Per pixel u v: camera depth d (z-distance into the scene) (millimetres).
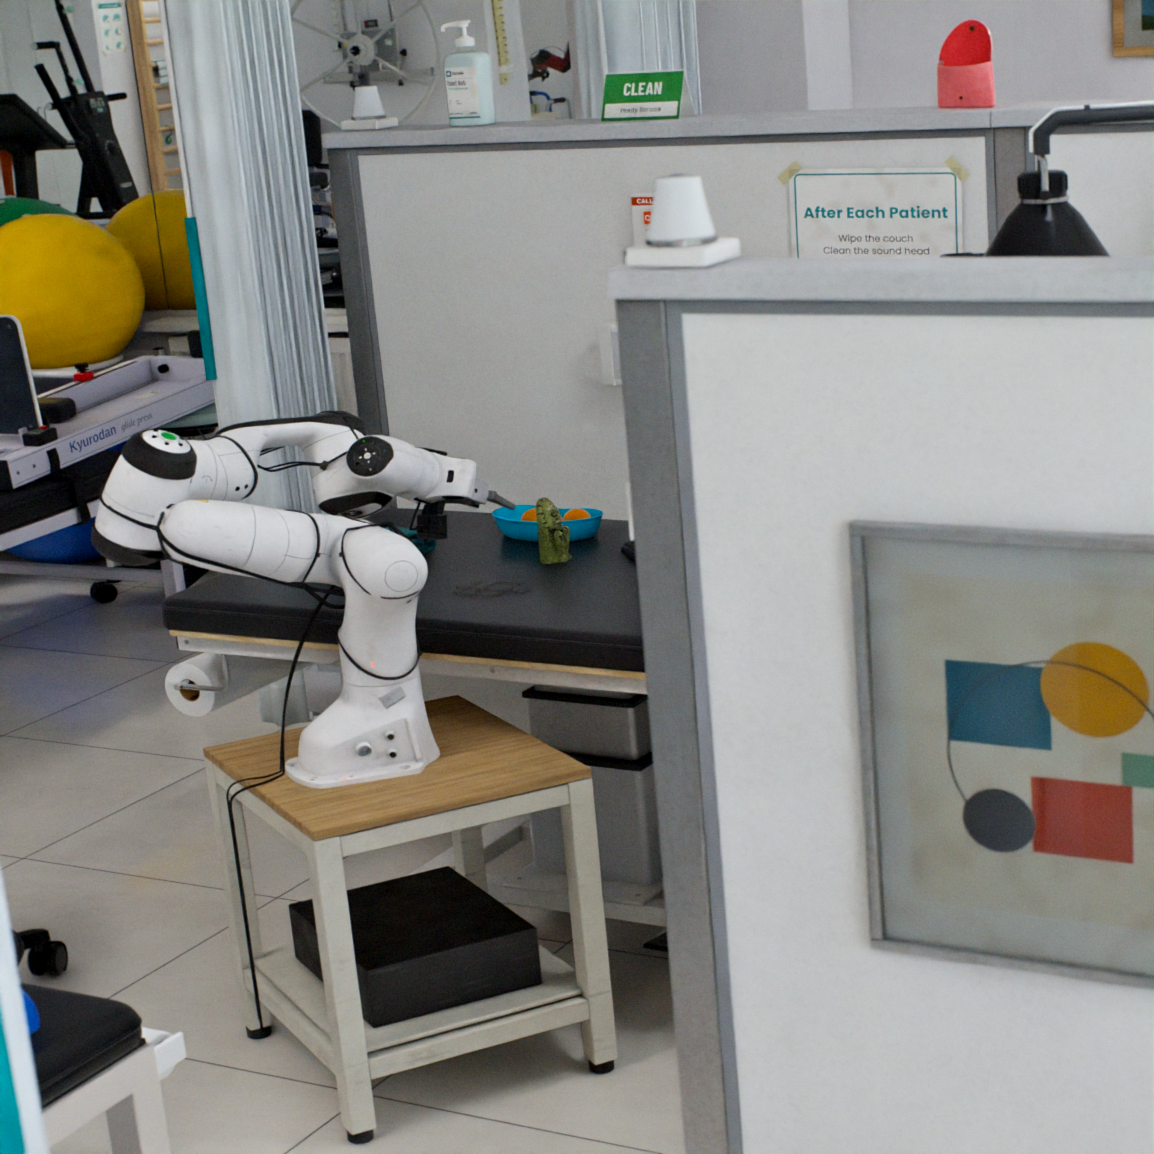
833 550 2124
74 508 5788
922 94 5767
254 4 4172
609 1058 3546
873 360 2048
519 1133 3387
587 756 3869
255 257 4236
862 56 5811
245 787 3426
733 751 2242
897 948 2202
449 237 4305
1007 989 2179
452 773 3428
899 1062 2261
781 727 2208
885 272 2000
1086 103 3723
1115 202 3697
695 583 2201
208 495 3432
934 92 5751
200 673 3991
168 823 4759
